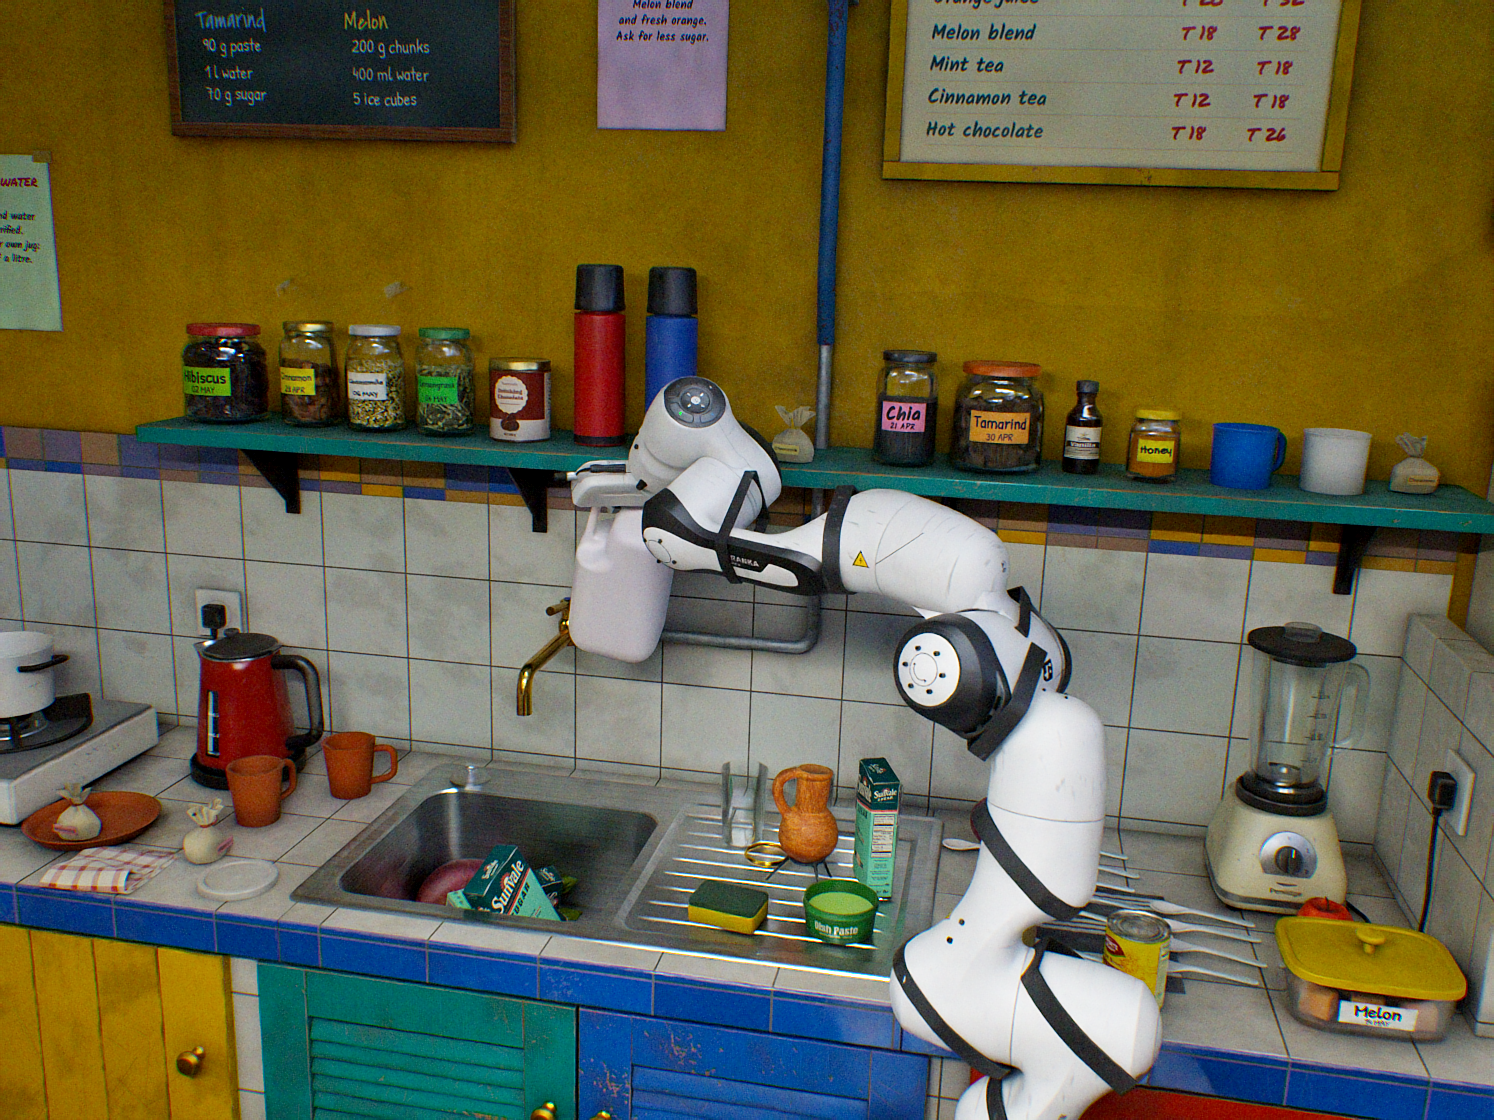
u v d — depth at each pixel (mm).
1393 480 1813
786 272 2010
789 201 1985
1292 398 1911
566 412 2127
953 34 1874
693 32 1955
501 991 1687
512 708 2251
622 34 1975
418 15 2015
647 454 1550
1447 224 1822
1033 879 1206
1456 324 1848
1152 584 1997
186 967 1778
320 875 1846
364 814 2050
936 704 1224
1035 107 1875
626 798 2136
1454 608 1933
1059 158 1884
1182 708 2031
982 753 1233
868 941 1735
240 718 2109
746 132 1975
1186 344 1923
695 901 1756
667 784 2203
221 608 2287
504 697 2249
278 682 2149
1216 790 2049
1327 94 1800
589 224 2051
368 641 2275
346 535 2238
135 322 2238
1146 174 1861
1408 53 1785
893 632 2092
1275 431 1782
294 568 2271
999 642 1241
